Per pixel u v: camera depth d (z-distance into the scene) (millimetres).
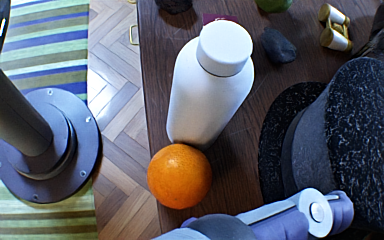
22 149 983
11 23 1445
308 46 490
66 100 1284
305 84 456
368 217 248
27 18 1467
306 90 453
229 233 70
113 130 1318
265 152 401
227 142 411
